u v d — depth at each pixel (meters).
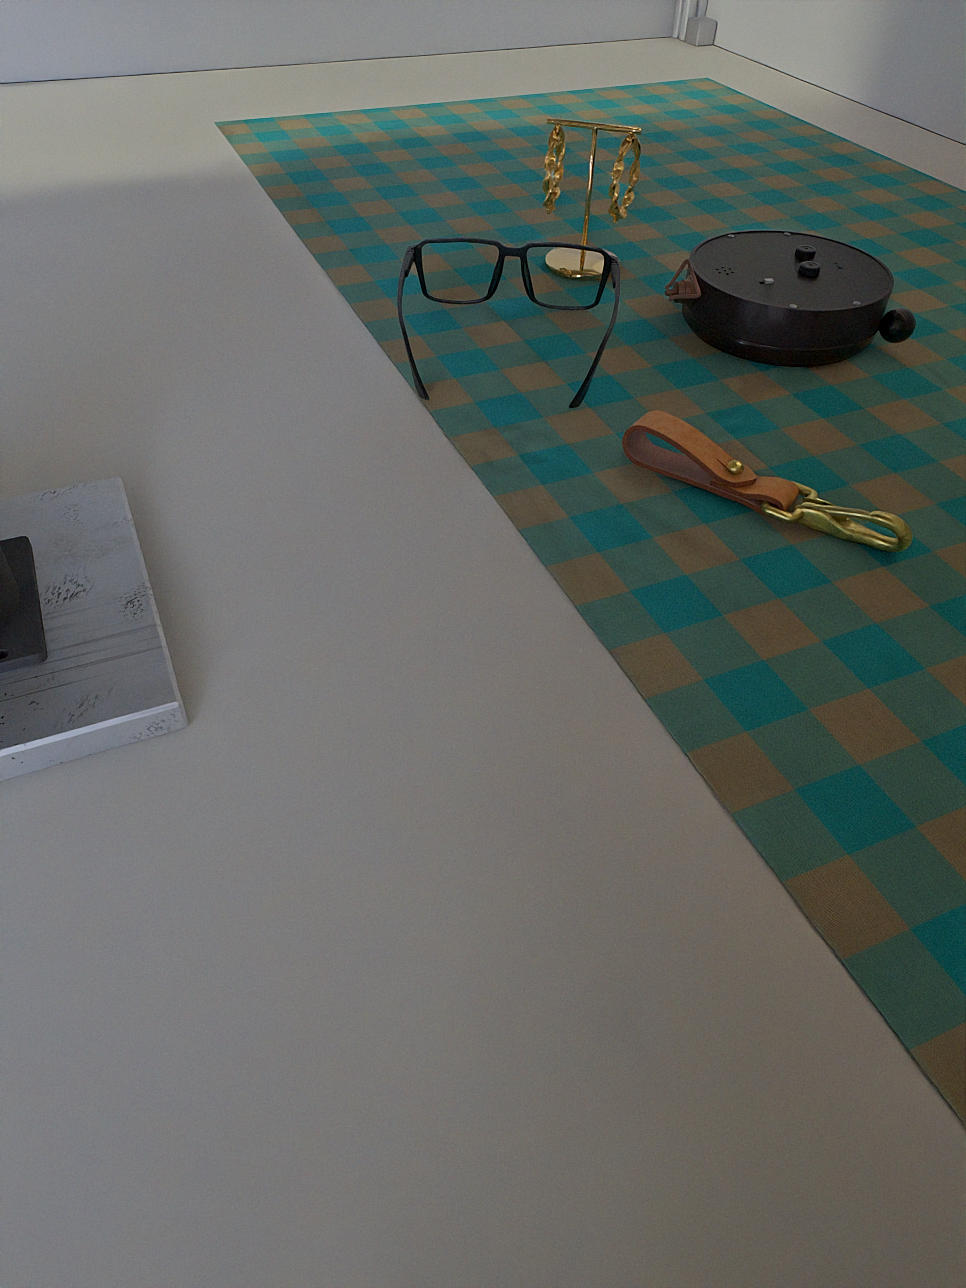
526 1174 0.248
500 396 0.545
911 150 0.912
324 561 0.432
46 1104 0.258
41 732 0.333
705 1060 0.271
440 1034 0.274
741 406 0.544
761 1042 0.275
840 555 0.444
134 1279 0.229
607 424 0.525
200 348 0.580
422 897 0.307
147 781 0.338
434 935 0.297
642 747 0.356
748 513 0.466
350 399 0.540
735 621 0.408
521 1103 0.261
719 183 0.827
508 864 0.317
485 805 0.334
